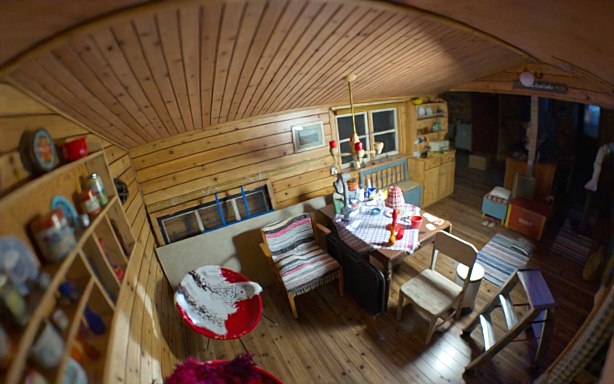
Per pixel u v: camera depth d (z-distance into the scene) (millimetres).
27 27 220
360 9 979
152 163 2323
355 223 2375
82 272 705
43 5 185
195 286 1937
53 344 345
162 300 1913
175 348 1663
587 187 2072
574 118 3716
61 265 548
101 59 707
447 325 1823
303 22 1021
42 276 438
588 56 480
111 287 931
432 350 1634
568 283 1634
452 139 7164
